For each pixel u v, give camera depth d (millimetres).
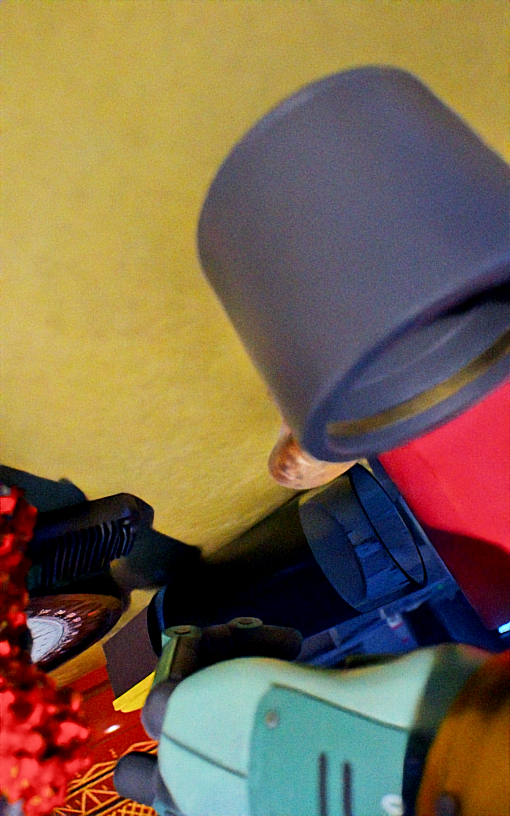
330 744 111
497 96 123
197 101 93
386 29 98
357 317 83
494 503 181
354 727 110
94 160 94
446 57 108
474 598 195
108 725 397
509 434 183
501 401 187
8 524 141
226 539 317
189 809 132
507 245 79
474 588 193
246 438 215
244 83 94
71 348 130
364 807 105
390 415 129
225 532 305
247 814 120
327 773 109
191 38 85
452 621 4424
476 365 127
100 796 423
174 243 117
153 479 208
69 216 101
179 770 132
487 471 184
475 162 89
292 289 92
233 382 175
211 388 172
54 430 154
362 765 106
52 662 355
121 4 77
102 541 199
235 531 312
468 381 127
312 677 125
